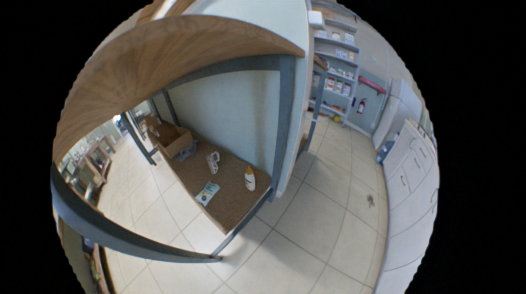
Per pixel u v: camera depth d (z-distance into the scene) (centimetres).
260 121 51.8
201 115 84.3
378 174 82.8
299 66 23.0
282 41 11.1
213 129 86.4
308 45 15.4
